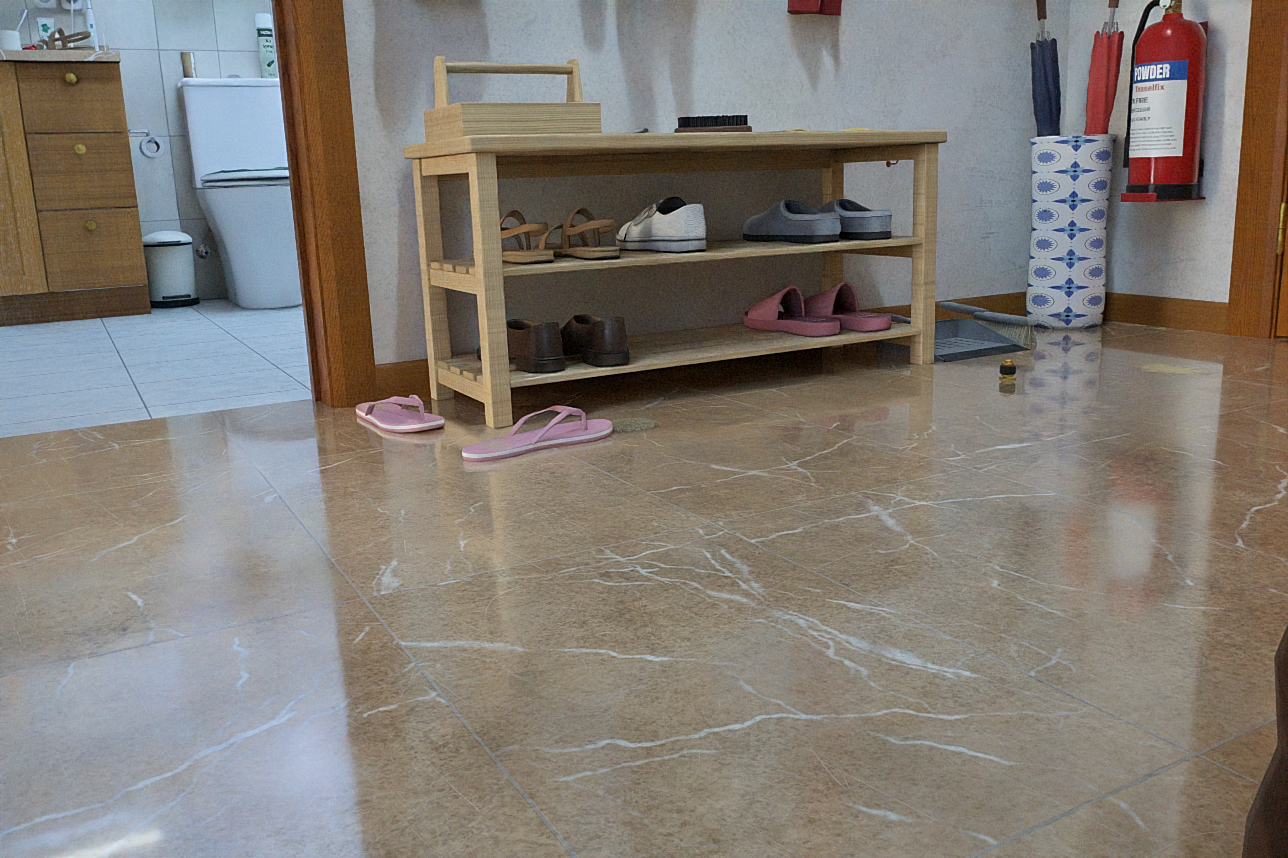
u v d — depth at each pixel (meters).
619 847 0.634
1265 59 2.252
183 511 1.341
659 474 1.434
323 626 0.972
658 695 0.820
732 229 2.303
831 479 1.381
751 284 2.351
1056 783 0.682
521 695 0.827
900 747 0.733
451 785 0.706
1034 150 2.545
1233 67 2.331
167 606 1.031
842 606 0.975
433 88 1.939
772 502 1.293
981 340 2.423
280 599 1.040
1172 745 0.721
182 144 3.936
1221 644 0.869
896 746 0.734
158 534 1.253
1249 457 1.412
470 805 0.682
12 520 1.328
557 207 2.097
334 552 1.170
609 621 0.961
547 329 1.778
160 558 1.169
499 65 1.797
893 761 0.716
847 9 2.347
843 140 1.959
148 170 3.897
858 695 0.808
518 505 1.318
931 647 0.885
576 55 2.061
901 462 1.450
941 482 1.350
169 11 3.838
